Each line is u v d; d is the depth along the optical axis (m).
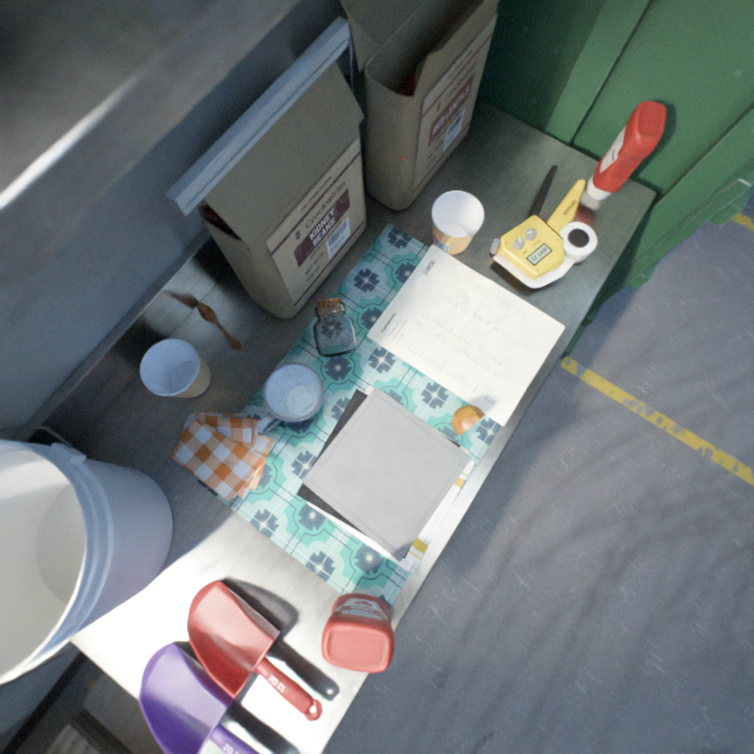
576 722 1.335
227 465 0.670
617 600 1.428
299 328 0.751
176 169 0.588
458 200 0.749
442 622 1.410
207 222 0.529
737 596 1.432
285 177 0.523
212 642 0.615
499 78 0.894
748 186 0.791
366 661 0.471
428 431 0.698
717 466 1.547
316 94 0.519
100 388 0.669
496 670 1.373
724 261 1.770
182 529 0.662
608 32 0.688
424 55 0.723
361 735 1.325
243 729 0.592
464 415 0.657
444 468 0.682
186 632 0.612
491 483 1.529
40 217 0.185
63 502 0.669
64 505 0.668
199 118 0.573
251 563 0.649
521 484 1.529
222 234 0.529
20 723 1.227
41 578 0.640
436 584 1.441
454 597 1.430
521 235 0.759
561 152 0.853
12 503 0.603
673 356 1.659
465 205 0.754
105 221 0.540
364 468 0.682
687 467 1.546
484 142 0.859
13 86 0.186
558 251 0.751
